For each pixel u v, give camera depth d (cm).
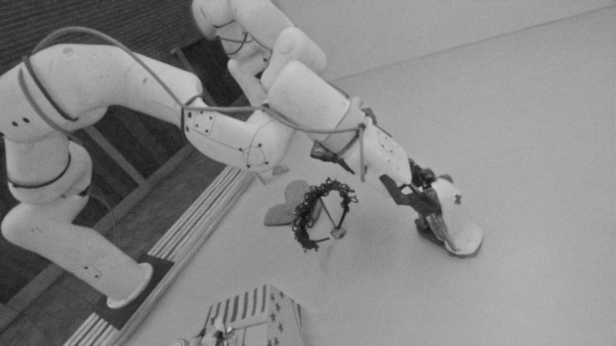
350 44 131.4
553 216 45.4
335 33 130.9
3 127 36.8
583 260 39.1
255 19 60.8
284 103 36.7
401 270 49.2
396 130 84.8
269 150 36.0
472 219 51.1
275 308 42.8
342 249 58.3
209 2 62.1
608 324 33.1
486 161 60.4
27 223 52.6
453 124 75.3
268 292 43.2
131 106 41.4
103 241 64.4
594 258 38.7
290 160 98.5
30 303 252.7
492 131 66.8
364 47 129.6
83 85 33.8
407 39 119.6
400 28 117.9
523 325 36.3
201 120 35.7
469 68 95.6
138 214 309.6
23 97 34.5
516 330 36.2
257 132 35.3
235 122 35.2
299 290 54.9
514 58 88.3
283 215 73.0
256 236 73.6
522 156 57.4
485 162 60.3
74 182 57.6
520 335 35.7
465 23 107.2
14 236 52.6
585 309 35.0
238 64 101.7
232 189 91.2
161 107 39.8
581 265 38.7
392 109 96.0
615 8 86.2
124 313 64.7
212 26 65.6
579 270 38.4
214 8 62.8
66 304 227.8
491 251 45.3
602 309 34.3
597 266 37.9
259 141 35.5
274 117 37.2
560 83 69.9
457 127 73.6
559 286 37.9
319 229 65.8
